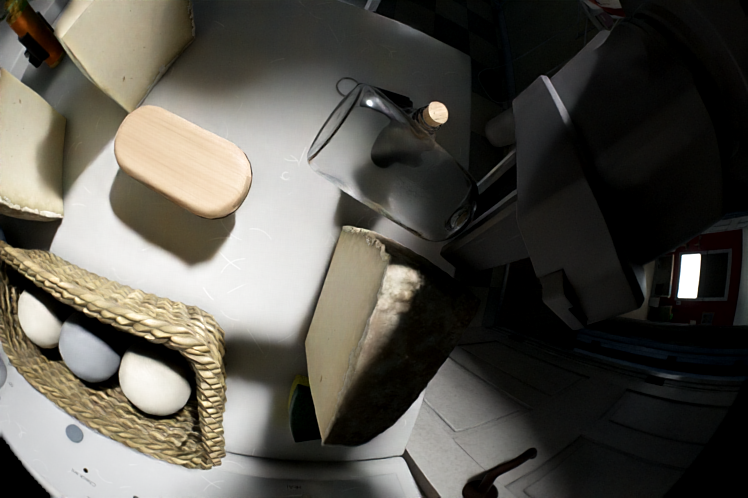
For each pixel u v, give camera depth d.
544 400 0.451
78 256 0.149
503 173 0.110
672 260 2.381
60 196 0.144
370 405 0.096
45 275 0.082
